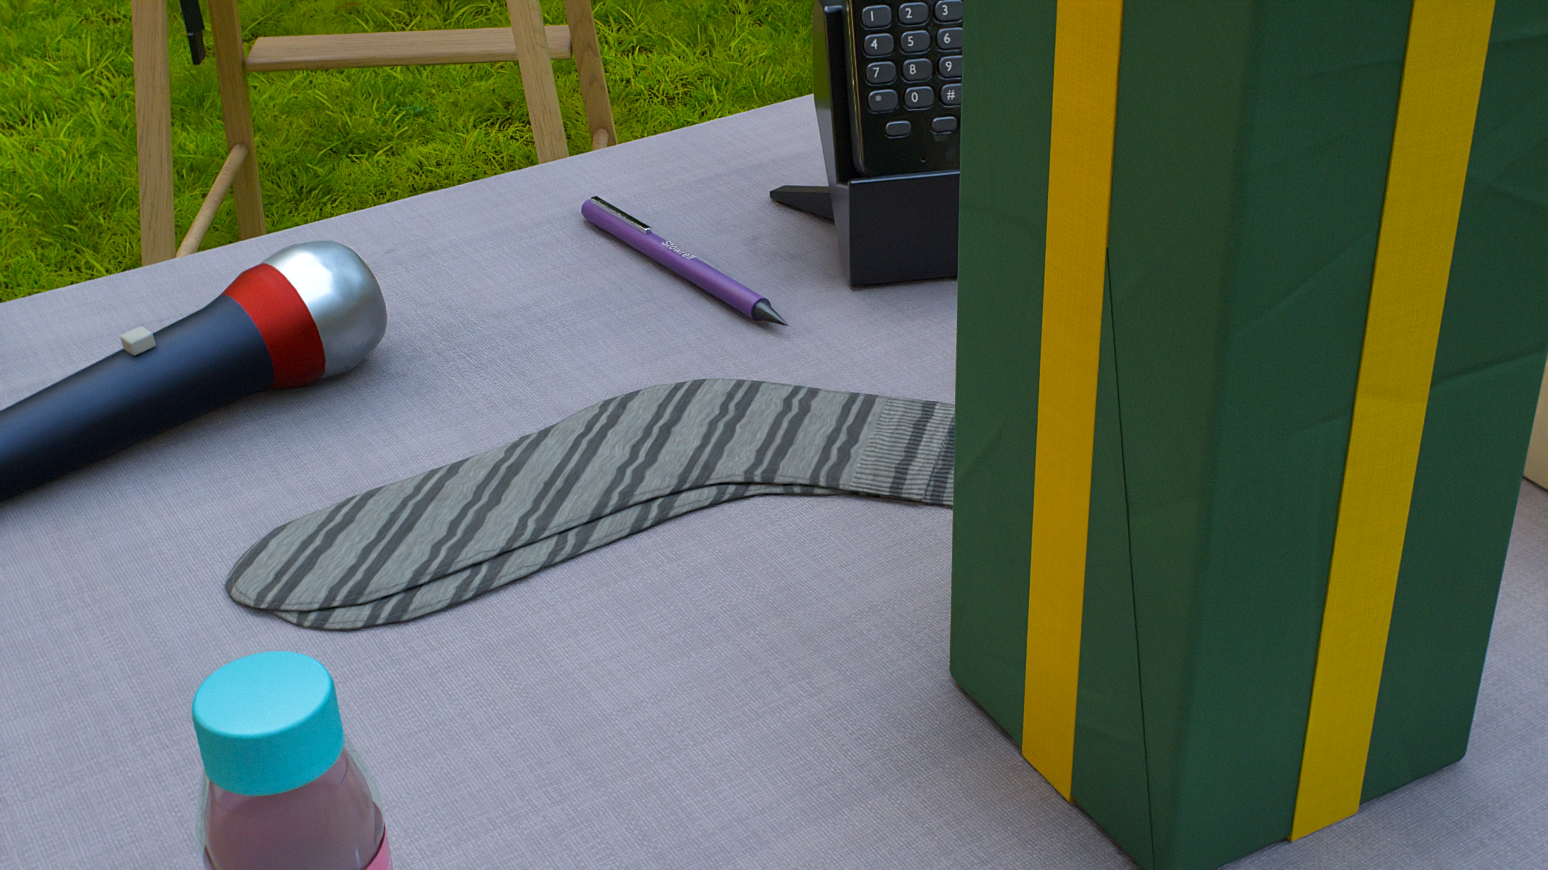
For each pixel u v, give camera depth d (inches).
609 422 26.18
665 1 129.42
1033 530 18.77
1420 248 15.90
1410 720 19.12
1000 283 18.10
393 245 31.58
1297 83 14.41
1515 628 21.98
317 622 22.62
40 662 22.21
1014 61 16.87
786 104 36.46
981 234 18.17
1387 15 14.53
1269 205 14.86
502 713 21.20
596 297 29.76
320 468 25.71
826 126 30.19
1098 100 15.87
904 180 28.82
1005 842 19.24
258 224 93.25
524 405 26.98
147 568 23.78
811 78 115.71
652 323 28.97
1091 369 17.07
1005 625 19.84
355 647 22.30
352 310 26.89
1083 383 17.24
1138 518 17.09
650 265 30.68
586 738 20.80
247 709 14.82
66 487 25.45
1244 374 15.61
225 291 26.84
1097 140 16.04
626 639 22.29
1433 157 15.47
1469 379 17.06
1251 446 16.06
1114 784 18.72
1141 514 17.02
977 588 20.17
